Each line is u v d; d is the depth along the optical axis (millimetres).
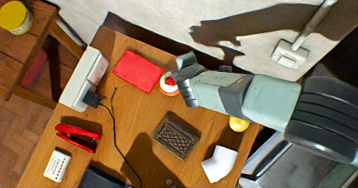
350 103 365
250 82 479
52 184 937
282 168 921
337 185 708
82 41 1770
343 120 363
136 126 962
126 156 943
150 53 1014
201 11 778
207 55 1066
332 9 531
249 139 930
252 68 989
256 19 692
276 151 1591
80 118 980
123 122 968
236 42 859
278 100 432
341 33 585
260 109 446
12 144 1920
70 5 1214
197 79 621
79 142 962
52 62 1812
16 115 1962
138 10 958
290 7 588
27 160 1888
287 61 726
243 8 673
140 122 964
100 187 919
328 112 369
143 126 961
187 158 930
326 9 512
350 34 1937
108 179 909
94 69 917
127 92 989
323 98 377
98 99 949
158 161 933
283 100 428
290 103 419
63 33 1456
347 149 363
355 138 367
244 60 957
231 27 786
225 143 932
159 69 985
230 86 512
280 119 421
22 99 1985
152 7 889
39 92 1774
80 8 1195
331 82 377
